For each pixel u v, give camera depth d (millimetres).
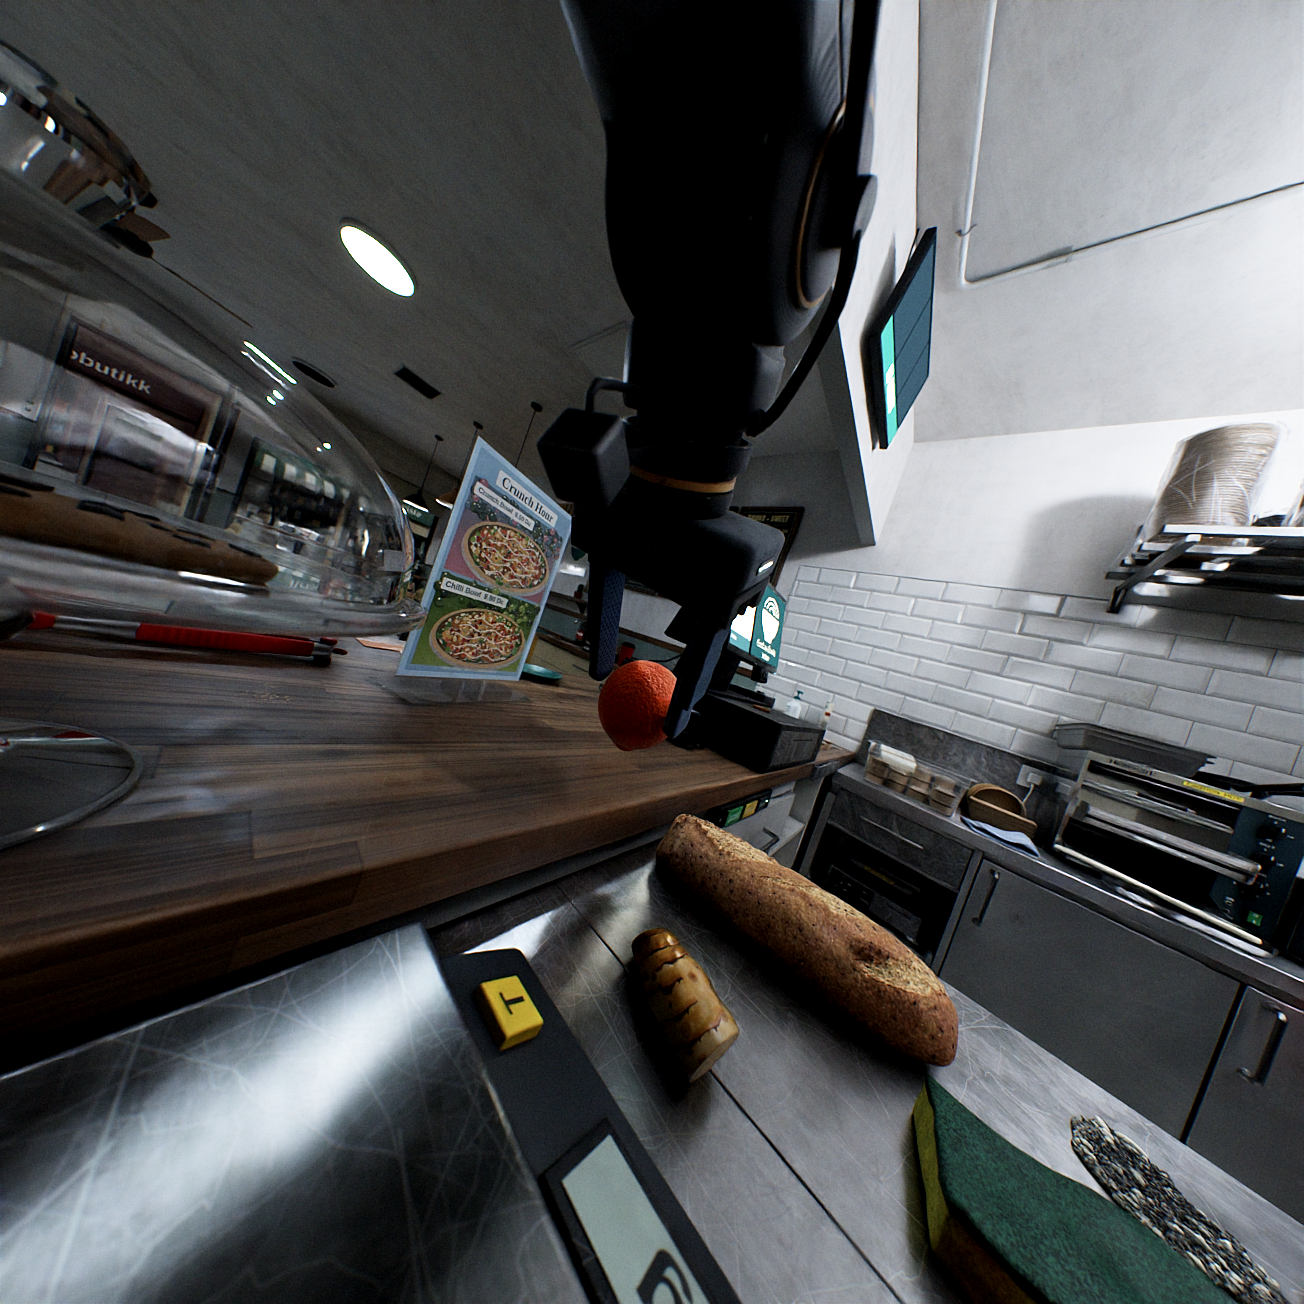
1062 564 1495
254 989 105
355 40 1147
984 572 1642
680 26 84
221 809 178
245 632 378
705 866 307
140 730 211
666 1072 177
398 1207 78
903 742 1683
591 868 307
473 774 295
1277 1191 725
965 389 1553
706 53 88
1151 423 1425
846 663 1912
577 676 1032
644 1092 166
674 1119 160
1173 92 777
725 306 129
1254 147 805
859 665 1871
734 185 105
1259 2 668
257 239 2144
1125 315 1148
